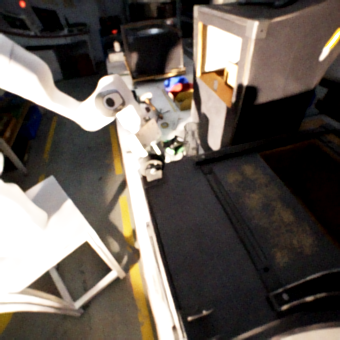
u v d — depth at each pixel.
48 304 0.882
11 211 0.701
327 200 0.619
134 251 1.481
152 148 1.055
